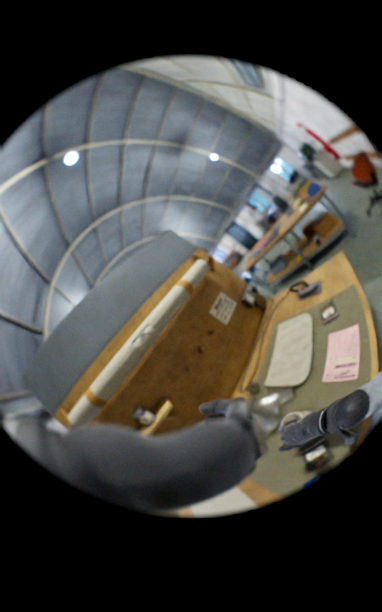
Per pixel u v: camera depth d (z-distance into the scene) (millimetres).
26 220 921
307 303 577
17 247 876
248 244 5292
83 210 2535
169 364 620
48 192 1152
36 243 1373
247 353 775
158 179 4048
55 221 1751
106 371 420
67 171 1282
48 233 1667
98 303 673
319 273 580
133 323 666
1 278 573
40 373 324
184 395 553
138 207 4668
